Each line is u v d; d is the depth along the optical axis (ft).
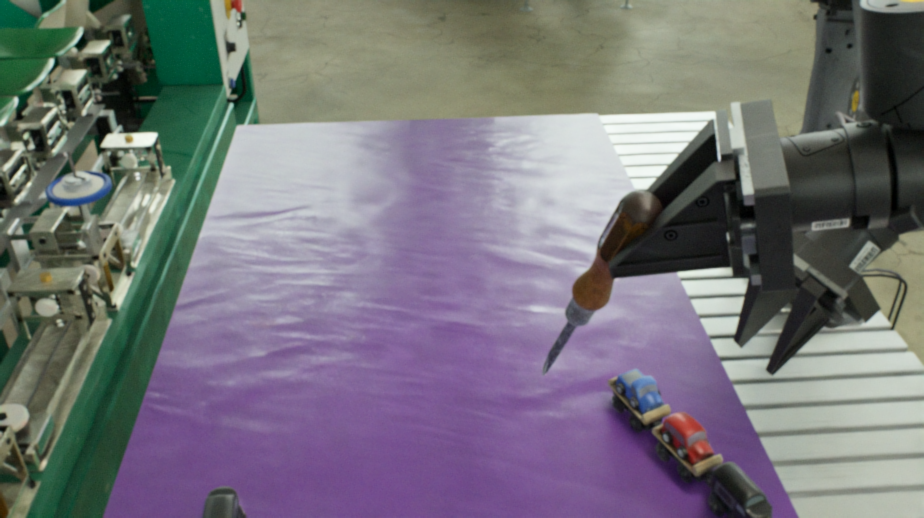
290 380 3.048
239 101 7.838
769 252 1.548
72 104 5.202
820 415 2.898
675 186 1.746
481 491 2.623
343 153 4.543
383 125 4.834
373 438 2.810
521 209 4.048
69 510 3.383
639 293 3.482
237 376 3.066
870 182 1.509
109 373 3.959
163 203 5.084
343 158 4.494
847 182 1.527
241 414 2.905
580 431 2.834
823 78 3.084
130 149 4.938
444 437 2.813
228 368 3.103
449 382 3.037
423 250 3.753
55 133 4.774
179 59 6.536
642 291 3.493
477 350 3.184
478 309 3.395
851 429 2.866
